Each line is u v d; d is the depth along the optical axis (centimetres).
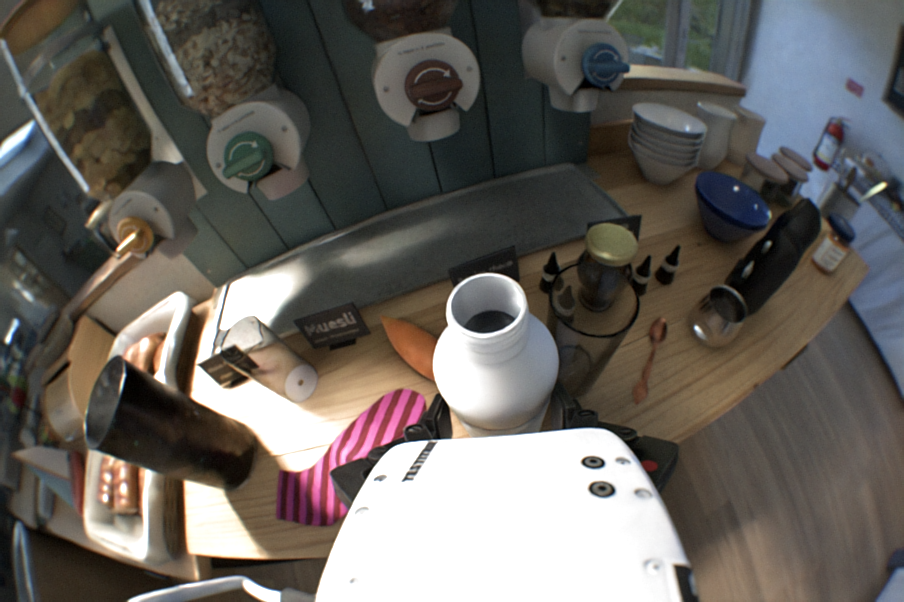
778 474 74.3
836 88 65.9
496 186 52.7
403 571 5.2
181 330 44.8
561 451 9.8
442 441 12.1
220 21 12.7
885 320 67.2
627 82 45.2
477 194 52.0
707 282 35.1
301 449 31.2
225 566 31.0
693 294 34.5
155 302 52.1
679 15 109.1
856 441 62.1
